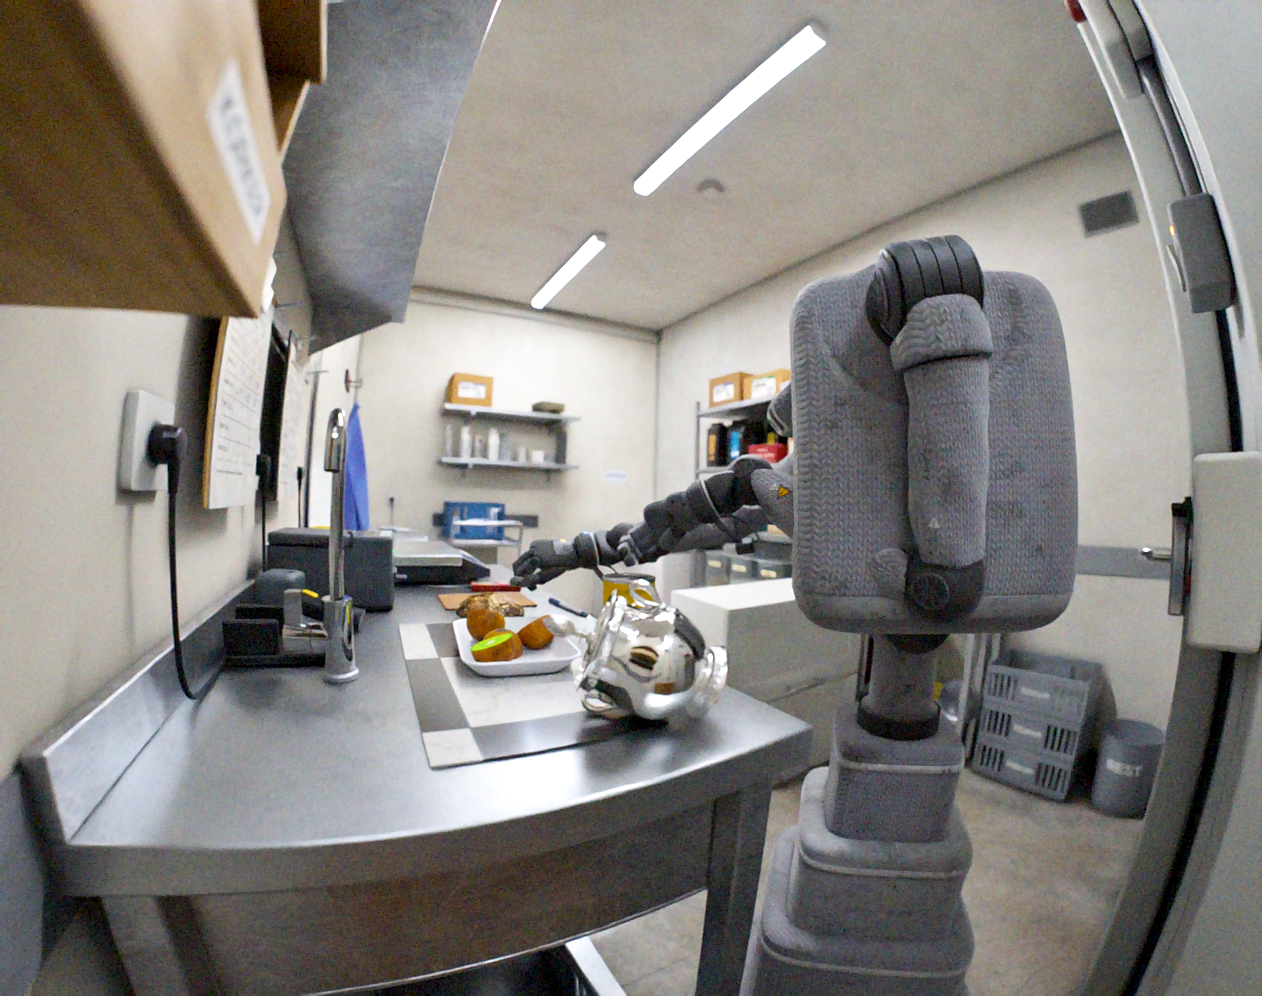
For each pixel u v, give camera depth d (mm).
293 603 462
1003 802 1312
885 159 1854
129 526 296
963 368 401
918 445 445
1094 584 1469
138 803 195
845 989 473
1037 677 1397
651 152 1990
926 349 412
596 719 438
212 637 447
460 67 450
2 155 58
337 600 474
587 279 3416
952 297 397
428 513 3477
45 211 82
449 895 296
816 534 525
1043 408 435
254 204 156
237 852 192
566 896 344
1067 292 1577
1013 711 1454
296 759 301
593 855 359
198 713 329
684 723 439
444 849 255
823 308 537
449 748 358
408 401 3424
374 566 782
